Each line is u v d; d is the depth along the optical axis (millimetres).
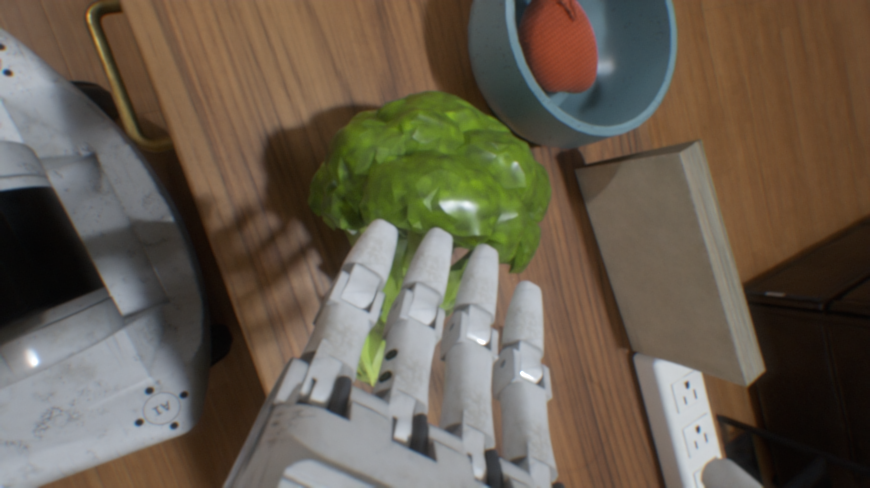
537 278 399
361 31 336
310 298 322
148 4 283
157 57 285
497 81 313
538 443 128
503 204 220
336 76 329
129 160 653
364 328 125
